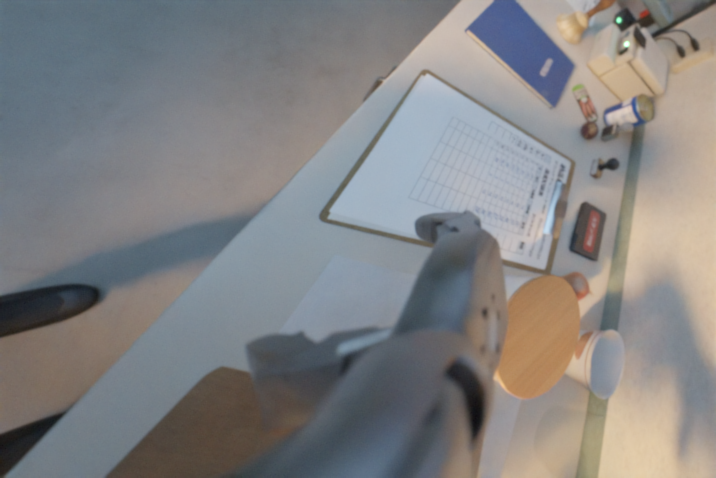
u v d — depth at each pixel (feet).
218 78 2.475
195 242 2.187
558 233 1.669
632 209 2.145
